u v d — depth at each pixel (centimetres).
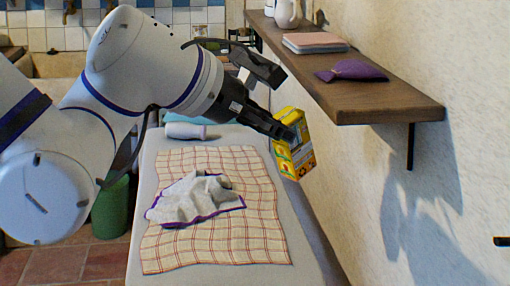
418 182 69.3
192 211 107.9
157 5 272.0
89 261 221.9
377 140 83.2
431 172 65.7
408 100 63.6
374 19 83.5
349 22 95.5
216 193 113.1
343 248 101.6
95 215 236.2
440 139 63.3
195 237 100.9
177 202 111.6
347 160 98.2
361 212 91.2
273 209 110.9
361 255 91.7
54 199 45.5
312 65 80.6
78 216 45.9
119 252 228.1
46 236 46.0
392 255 78.3
